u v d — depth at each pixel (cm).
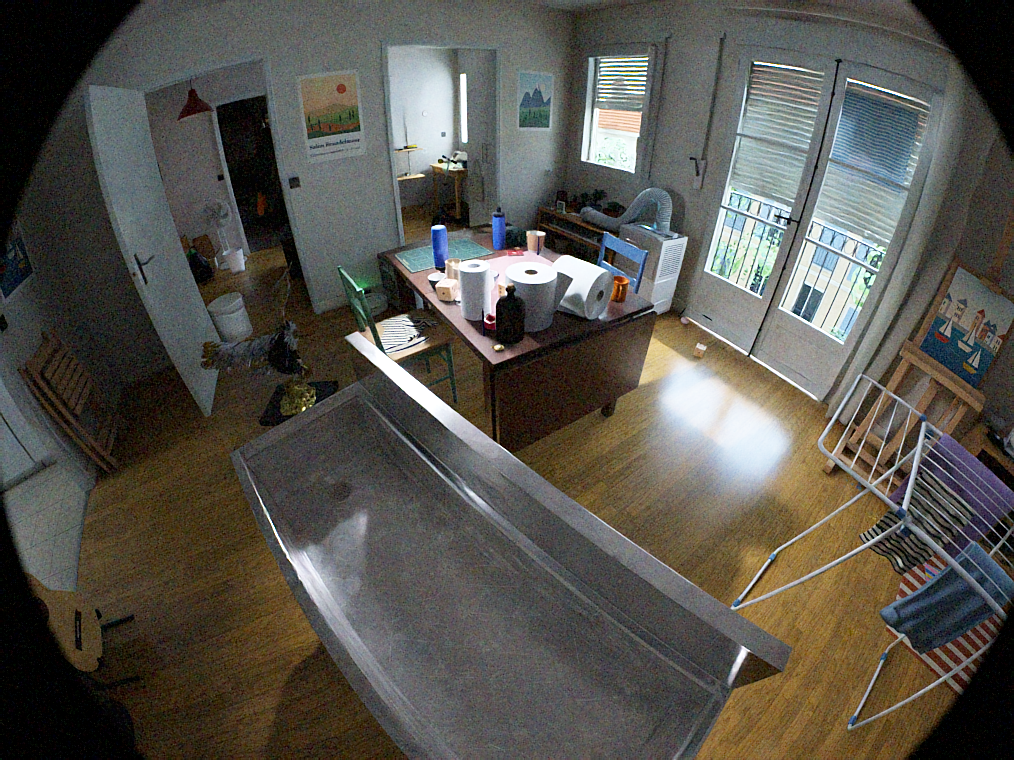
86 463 139.4
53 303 129.8
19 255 90.5
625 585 55.6
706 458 186.8
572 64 292.7
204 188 347.6
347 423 111.1
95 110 79.1
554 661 74.3
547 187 361.1
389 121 243.0
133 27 91.5
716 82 199.9
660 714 63.5
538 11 244.7
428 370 235.1
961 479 70.4
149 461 162.9
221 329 249.3
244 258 409.6
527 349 130.7
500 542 82.4
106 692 64.4
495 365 124.1
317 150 225.7
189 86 267.4
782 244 212.0
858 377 95.8
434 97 456.7
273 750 76.2
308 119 209.3
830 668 97.9
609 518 159.8
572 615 75.1
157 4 84.2
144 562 117.4
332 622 60.3
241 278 364.5
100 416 159.9
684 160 252.2
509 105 288.0
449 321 145.3
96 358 178.4
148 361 218.2
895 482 161.2
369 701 46.9
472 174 399.2
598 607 64.1
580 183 354.0
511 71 269.3
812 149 169.6
